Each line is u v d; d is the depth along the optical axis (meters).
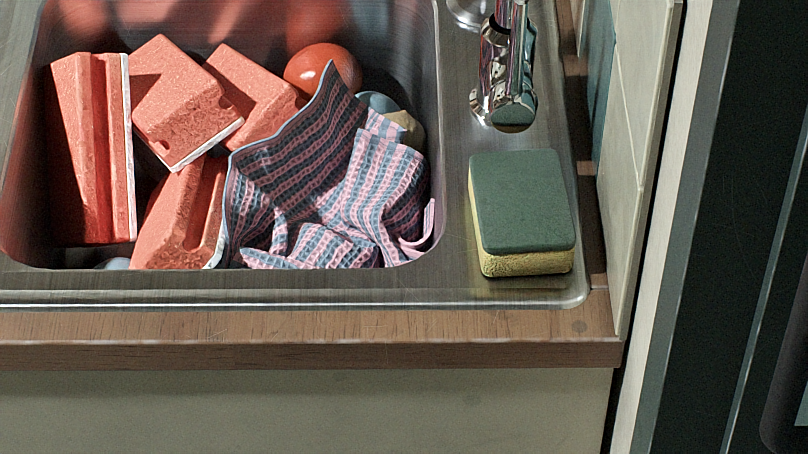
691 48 0.892
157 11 1.399
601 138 1.172
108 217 1.293
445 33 1.323
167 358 1.114
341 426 1.179
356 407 1.164
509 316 1.121
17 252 1.226
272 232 1.276
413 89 1.430
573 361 1.124
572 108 1.267
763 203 0.817
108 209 1.293
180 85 1.297
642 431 0.987
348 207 1.277
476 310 1.125
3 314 1.117
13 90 1.270
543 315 1.122
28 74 1.288
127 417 1.168
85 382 1.138
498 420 1.177
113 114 1.292
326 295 1.127
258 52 1.429
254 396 1.152
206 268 1.220
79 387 1.142
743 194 0.812
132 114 1.300
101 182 1.294
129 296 1.124
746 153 0.791
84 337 1.104
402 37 1.411
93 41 1.411
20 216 1.240
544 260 1.131
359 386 1.146
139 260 1.232
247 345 1.106
